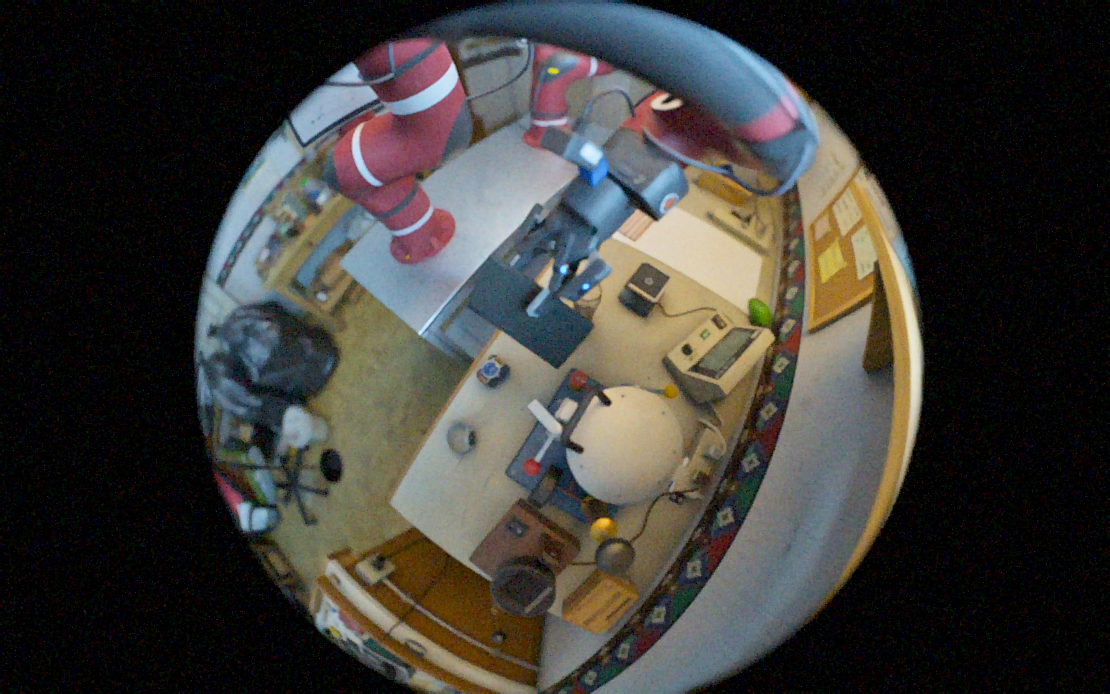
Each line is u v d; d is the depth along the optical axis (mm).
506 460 492
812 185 471
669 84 71
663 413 322
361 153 252
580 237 253
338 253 1436
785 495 264
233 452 661
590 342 563
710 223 676
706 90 66
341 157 244
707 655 150
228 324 614
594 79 1553
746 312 581
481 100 1813
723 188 677
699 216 683
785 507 249
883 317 133
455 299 586
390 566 513
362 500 1214
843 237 300
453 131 275
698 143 171
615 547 228
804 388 340
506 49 1408
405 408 1390
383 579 459
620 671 231
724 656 126
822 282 362
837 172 305
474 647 398
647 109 171
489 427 512
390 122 233
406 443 1330
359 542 1124
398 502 461
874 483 116
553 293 277
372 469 1277
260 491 717
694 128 157
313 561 1014
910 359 52
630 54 55
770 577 187
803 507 217
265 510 685
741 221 646
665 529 444
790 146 83
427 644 318
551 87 513
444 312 577
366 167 275
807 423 296
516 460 465
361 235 1571
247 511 516
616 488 297
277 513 739
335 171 260
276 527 712
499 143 761
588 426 320
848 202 270
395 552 616
